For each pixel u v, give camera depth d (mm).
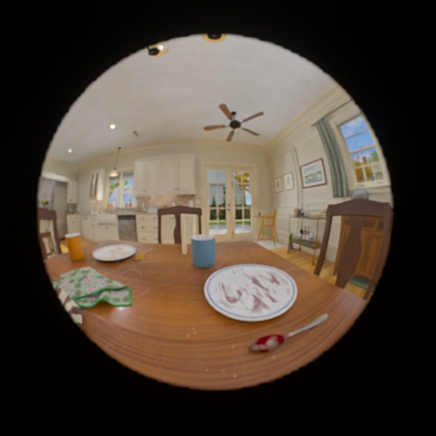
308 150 1723
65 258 158
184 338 95
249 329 111
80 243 231
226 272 289
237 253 472
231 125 1811
